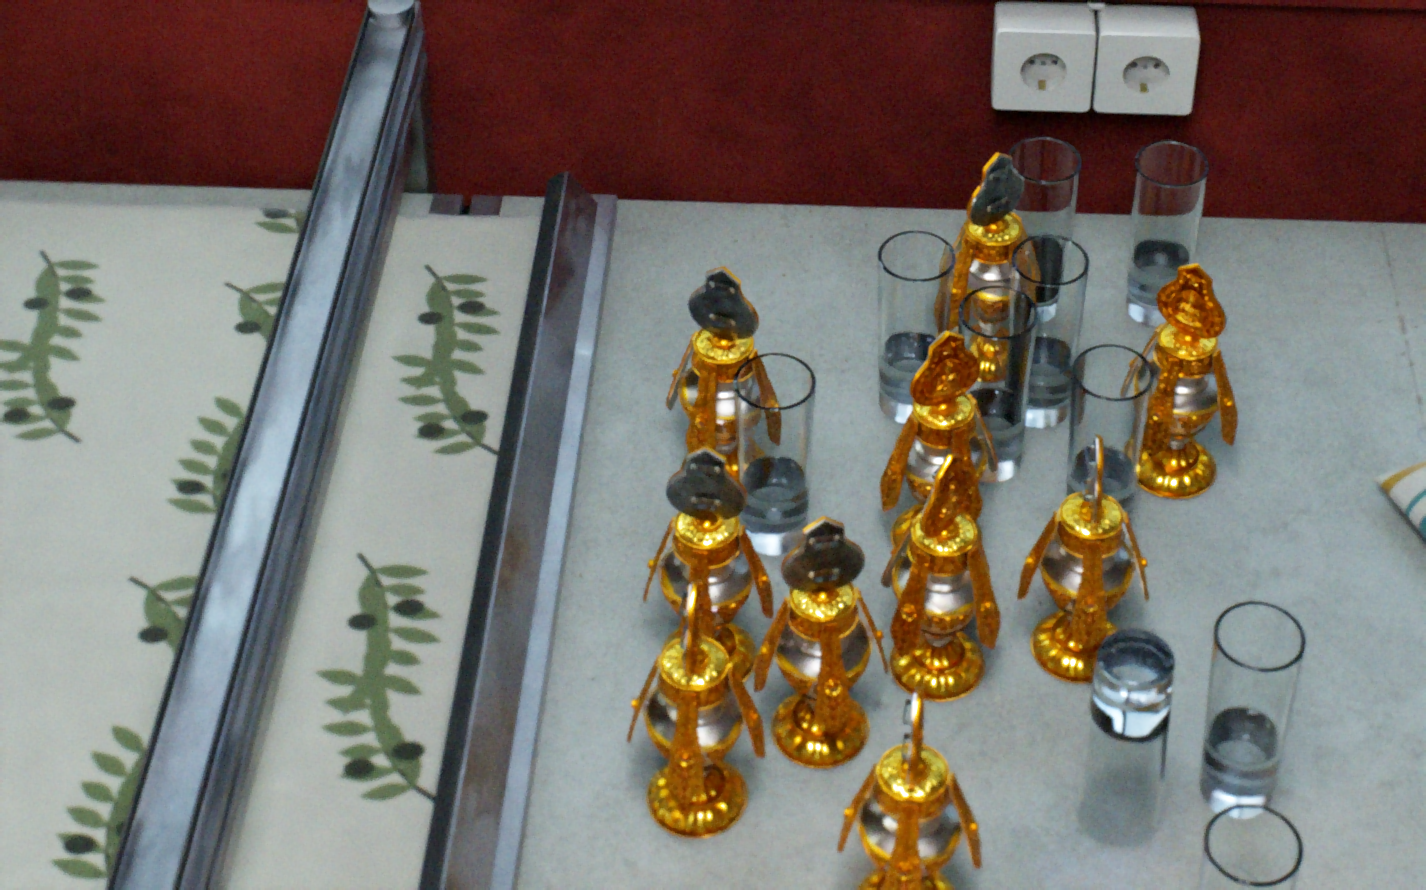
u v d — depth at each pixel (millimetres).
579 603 1919
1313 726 1839
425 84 2260
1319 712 1850
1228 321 2177
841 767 1804
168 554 1947
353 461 2029
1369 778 1804
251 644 1672
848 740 1809
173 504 1987
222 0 2280
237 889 1716
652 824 1763
